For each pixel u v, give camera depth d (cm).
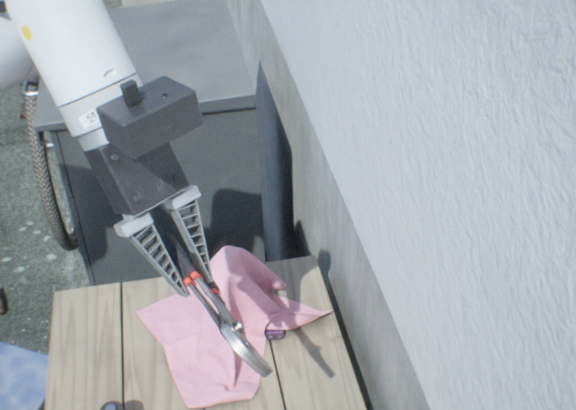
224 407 103.1
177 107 57.2
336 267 127.0
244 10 213.2
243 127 130.8
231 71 133.0
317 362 109.0
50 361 110.4
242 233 145.5
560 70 45.5
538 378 54.4
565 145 46.1
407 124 77.1
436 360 78.3
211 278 71.1
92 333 114.6
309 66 126.4
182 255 71.3
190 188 69.2
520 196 53.3
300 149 147.8
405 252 84.2
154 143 57.2
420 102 72.1
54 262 248.9
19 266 247.8
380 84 85.0
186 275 70.0
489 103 56.4
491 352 62.8
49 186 211.2
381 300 98.5
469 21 58.0
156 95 57.8
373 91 88.4
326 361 109.1
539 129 49.1
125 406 103.6
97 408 103.5
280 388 107.5
